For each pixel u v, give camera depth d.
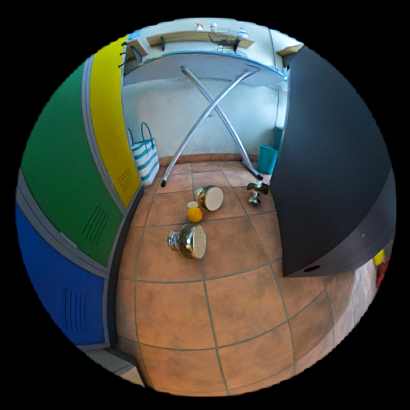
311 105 0.128
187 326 0.179
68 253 0.090
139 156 0.520
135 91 0.397
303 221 0.253
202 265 0.337
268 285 0.263
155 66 0.180
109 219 0.289
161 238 0.409
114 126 0.257
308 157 0.236
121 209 0.374
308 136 0.212
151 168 0.705
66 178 0.101
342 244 0.089
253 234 0.421
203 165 0.940
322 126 0.124
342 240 0.087
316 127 0.153
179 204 0.559
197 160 1.001
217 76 0.396
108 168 0.282
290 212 0.351
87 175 0.180
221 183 0.707
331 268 0.156
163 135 0.771
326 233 0.142
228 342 0.134
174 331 0.161
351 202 0.074
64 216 0.099
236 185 0.691
